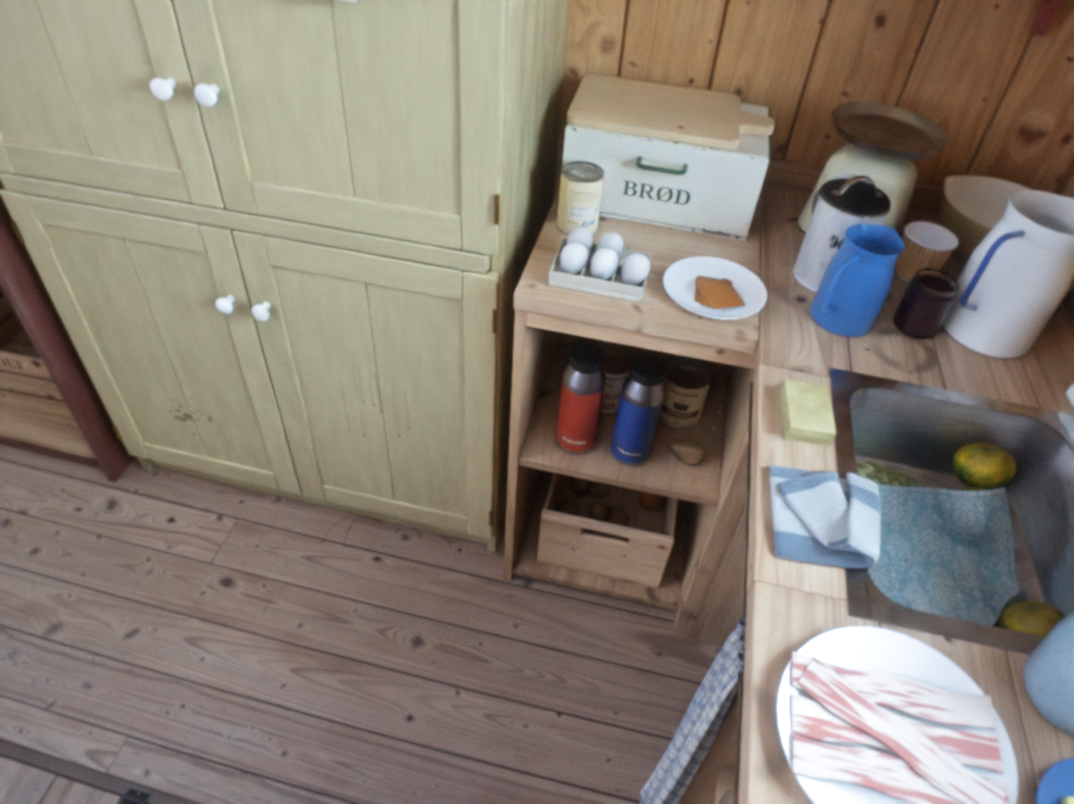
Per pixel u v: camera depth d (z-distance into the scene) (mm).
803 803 660
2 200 1428
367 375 1492
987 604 982
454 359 1406
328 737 1517
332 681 1602
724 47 1356
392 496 1768
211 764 1463
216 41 1058
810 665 732
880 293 1094
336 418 1611
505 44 994
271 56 1064
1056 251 1014
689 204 1310
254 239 1303
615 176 1306
